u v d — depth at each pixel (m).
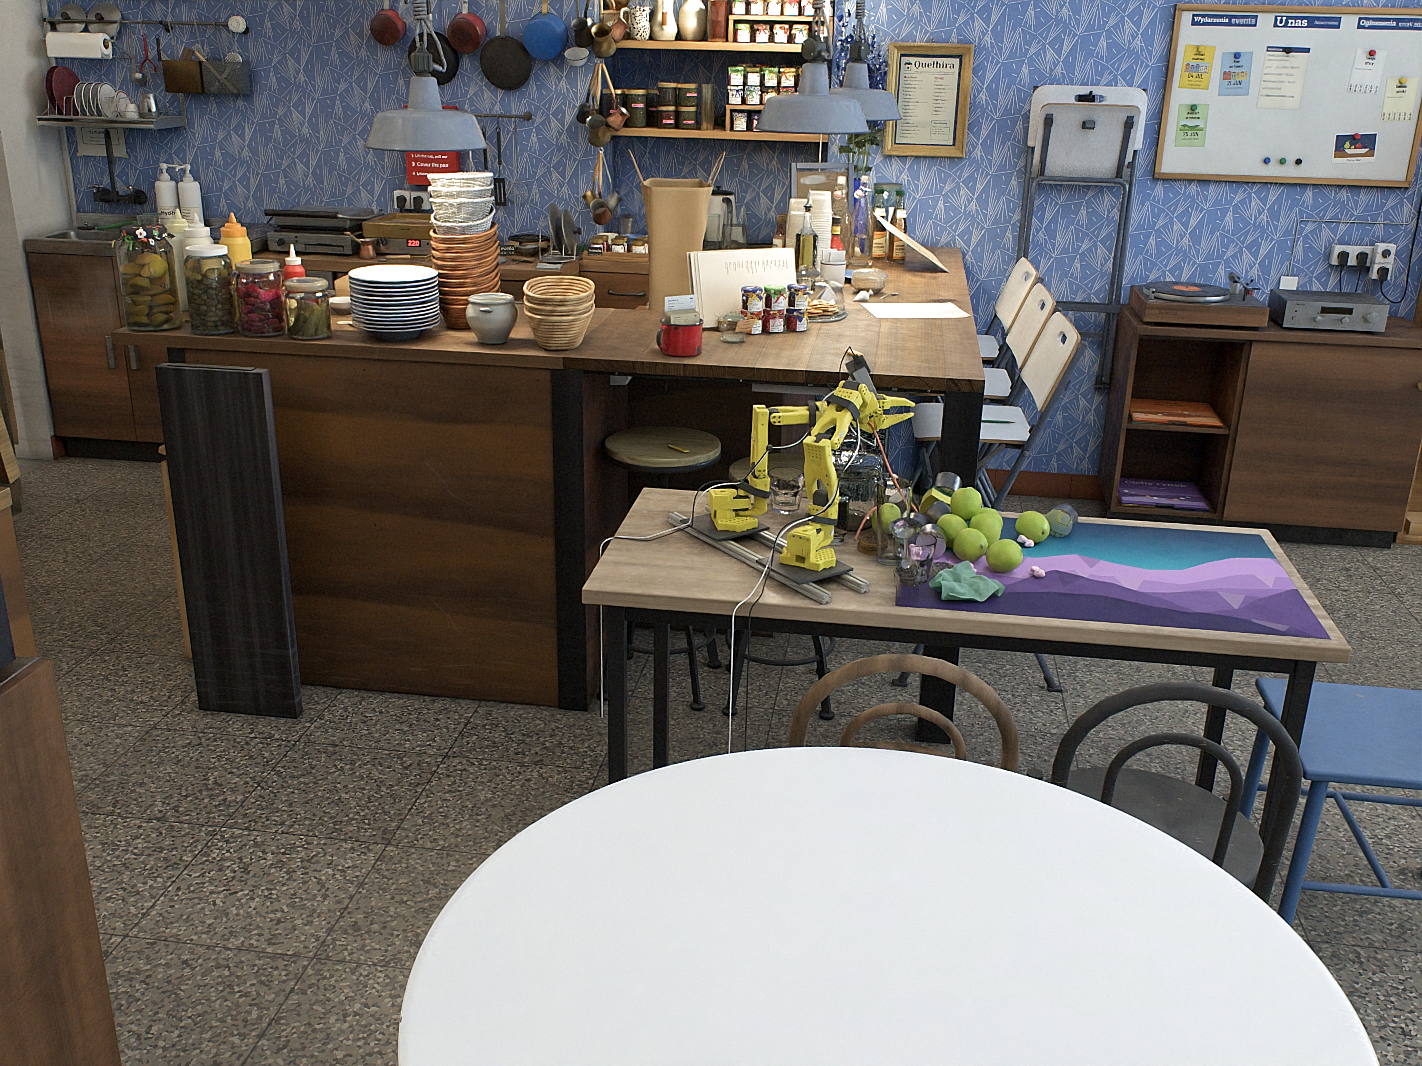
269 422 3.268
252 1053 2.397
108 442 5.566
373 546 3.544
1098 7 4.744
